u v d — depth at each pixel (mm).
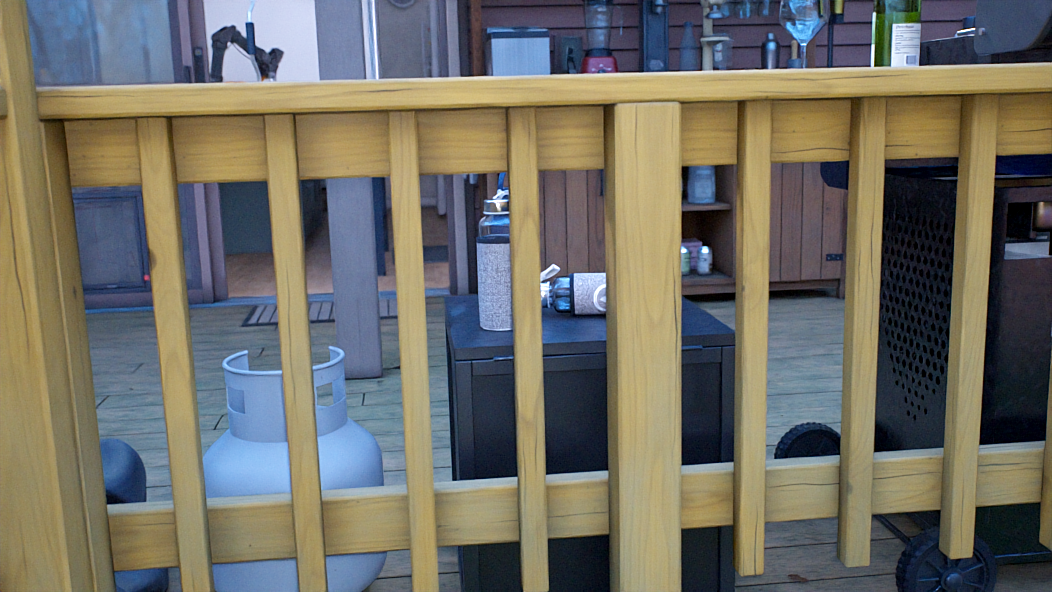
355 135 1375
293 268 1361
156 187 1321
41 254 1220
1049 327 1660
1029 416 1685
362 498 1470
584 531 1520
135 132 1341
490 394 1591
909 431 1919
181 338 1360
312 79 6220
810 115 1444
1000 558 1724
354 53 3154
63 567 1255
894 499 1571
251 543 1463
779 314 4185
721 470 1532
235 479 1613
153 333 4155
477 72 4571
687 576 1688
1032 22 1430
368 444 1728
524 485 1456
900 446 1958
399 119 1341
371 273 3285
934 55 1734
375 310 3309
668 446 1416
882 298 2002
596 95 1317
